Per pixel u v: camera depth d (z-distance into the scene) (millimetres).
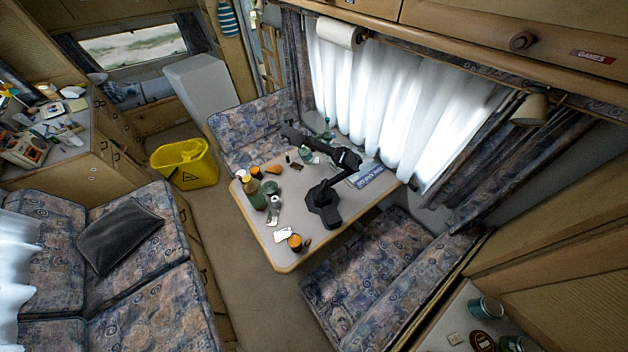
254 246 1720
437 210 1195
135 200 1427
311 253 999
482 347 659
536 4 370
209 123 1579
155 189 1563
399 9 558
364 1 628
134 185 1706
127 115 2434
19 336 790
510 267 620
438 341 689
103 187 1563
